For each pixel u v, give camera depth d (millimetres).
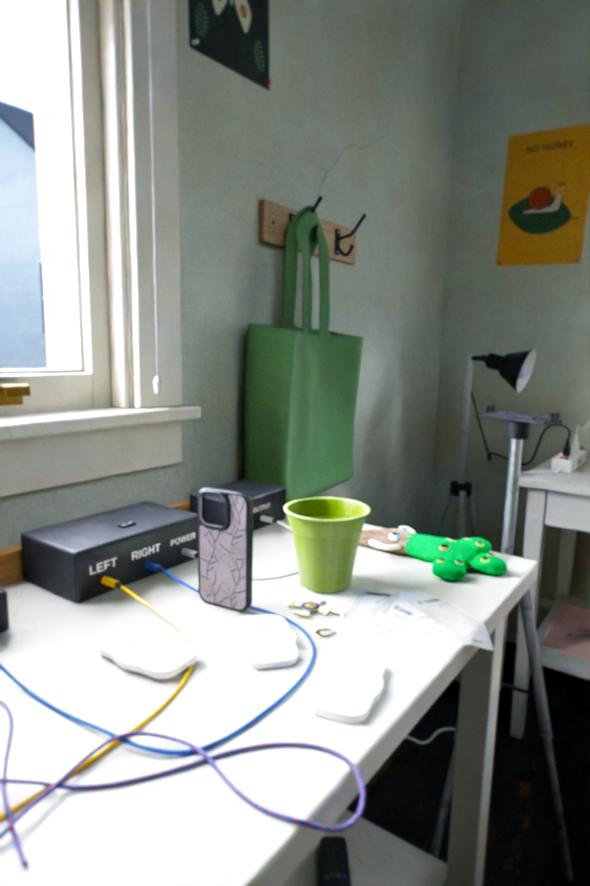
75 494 1002
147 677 581
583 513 1457
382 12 1622
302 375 1340
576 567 2044
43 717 515
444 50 1965
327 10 1419
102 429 976
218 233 1207
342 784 449
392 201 1792
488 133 2031
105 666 599
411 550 920
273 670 598
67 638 654
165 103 1040
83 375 1038
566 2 1847
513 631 2186
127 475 1087
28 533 793
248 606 722
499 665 943
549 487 1474
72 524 837
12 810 409
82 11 960
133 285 1040
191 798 427
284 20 1297
